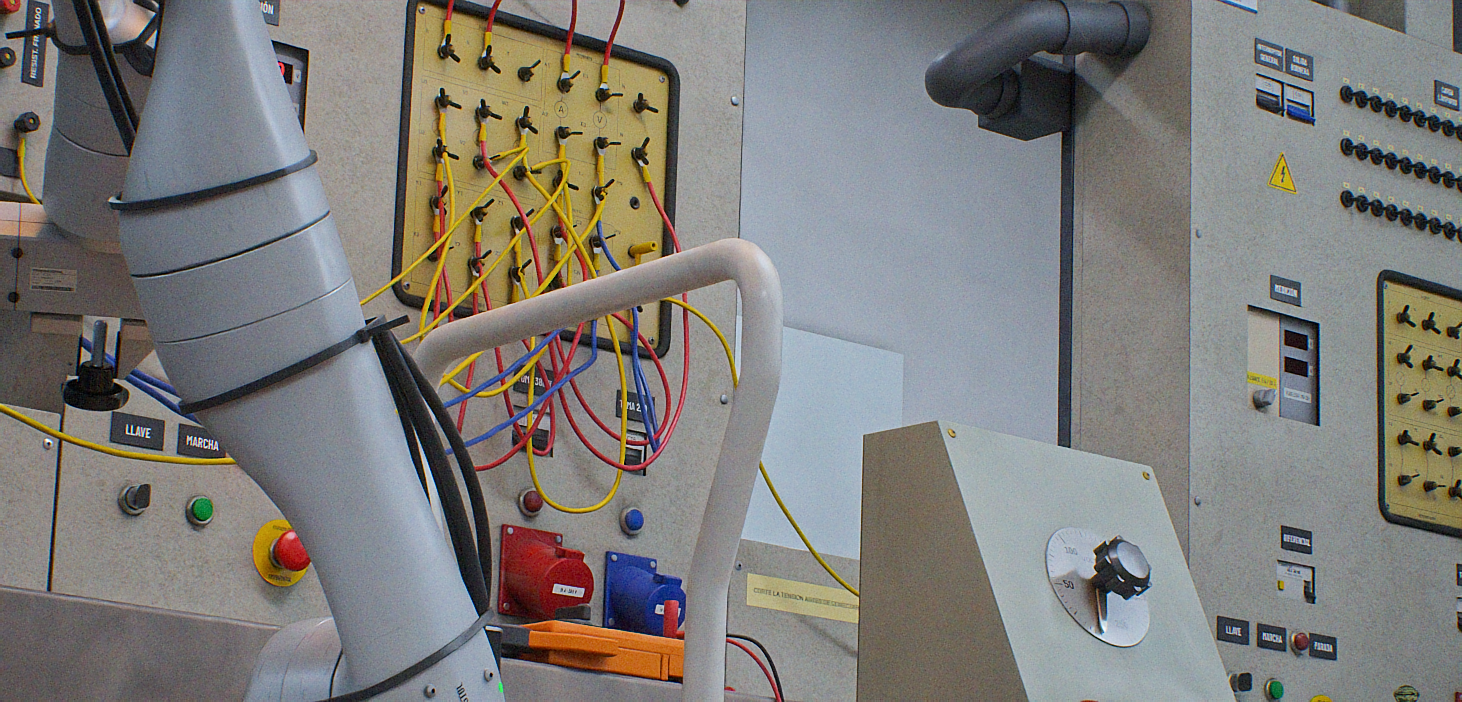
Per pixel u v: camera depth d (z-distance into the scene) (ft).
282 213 4.897
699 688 6.735
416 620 5.022
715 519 6.772
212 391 4.929
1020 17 14.006
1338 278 14.473
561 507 11.416
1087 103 14.486
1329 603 14.134
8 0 10.458
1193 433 13.746
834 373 25.526
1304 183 14.418
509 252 11.662
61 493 10.408
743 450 6.757
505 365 11.566
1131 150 14.241
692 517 11.999
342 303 4.974
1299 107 14.516
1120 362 14.087
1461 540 14.754
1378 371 14.547
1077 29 14.066
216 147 4.849
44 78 10.577
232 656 7.749
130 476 10.571
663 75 12.223
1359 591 14.268
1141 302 14.053
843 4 26.342
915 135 26.640
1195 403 13.779
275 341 4.902
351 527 4.967
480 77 11.690
